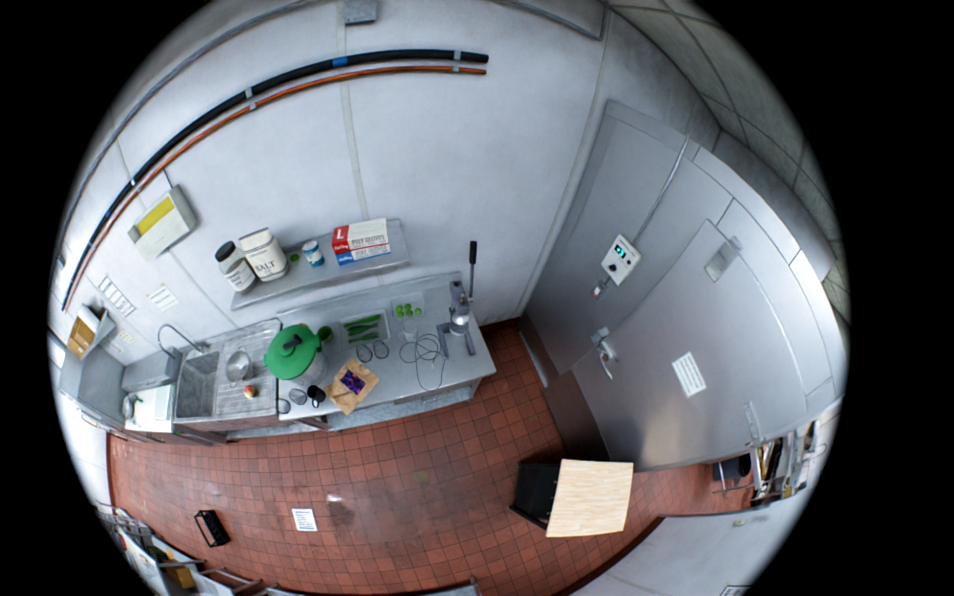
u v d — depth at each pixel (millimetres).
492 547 1323
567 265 1560
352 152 754
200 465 1267
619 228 1018
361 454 1752
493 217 1285
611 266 1097
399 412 1803
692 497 1213
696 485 1293
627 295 1088
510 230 1406
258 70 279
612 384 1221
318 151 692
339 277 940
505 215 1293
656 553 718
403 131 749
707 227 471
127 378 687
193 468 1203
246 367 1180
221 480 1273
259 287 884
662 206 704
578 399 1592
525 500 1321
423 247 1333
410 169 912
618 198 949
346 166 799
